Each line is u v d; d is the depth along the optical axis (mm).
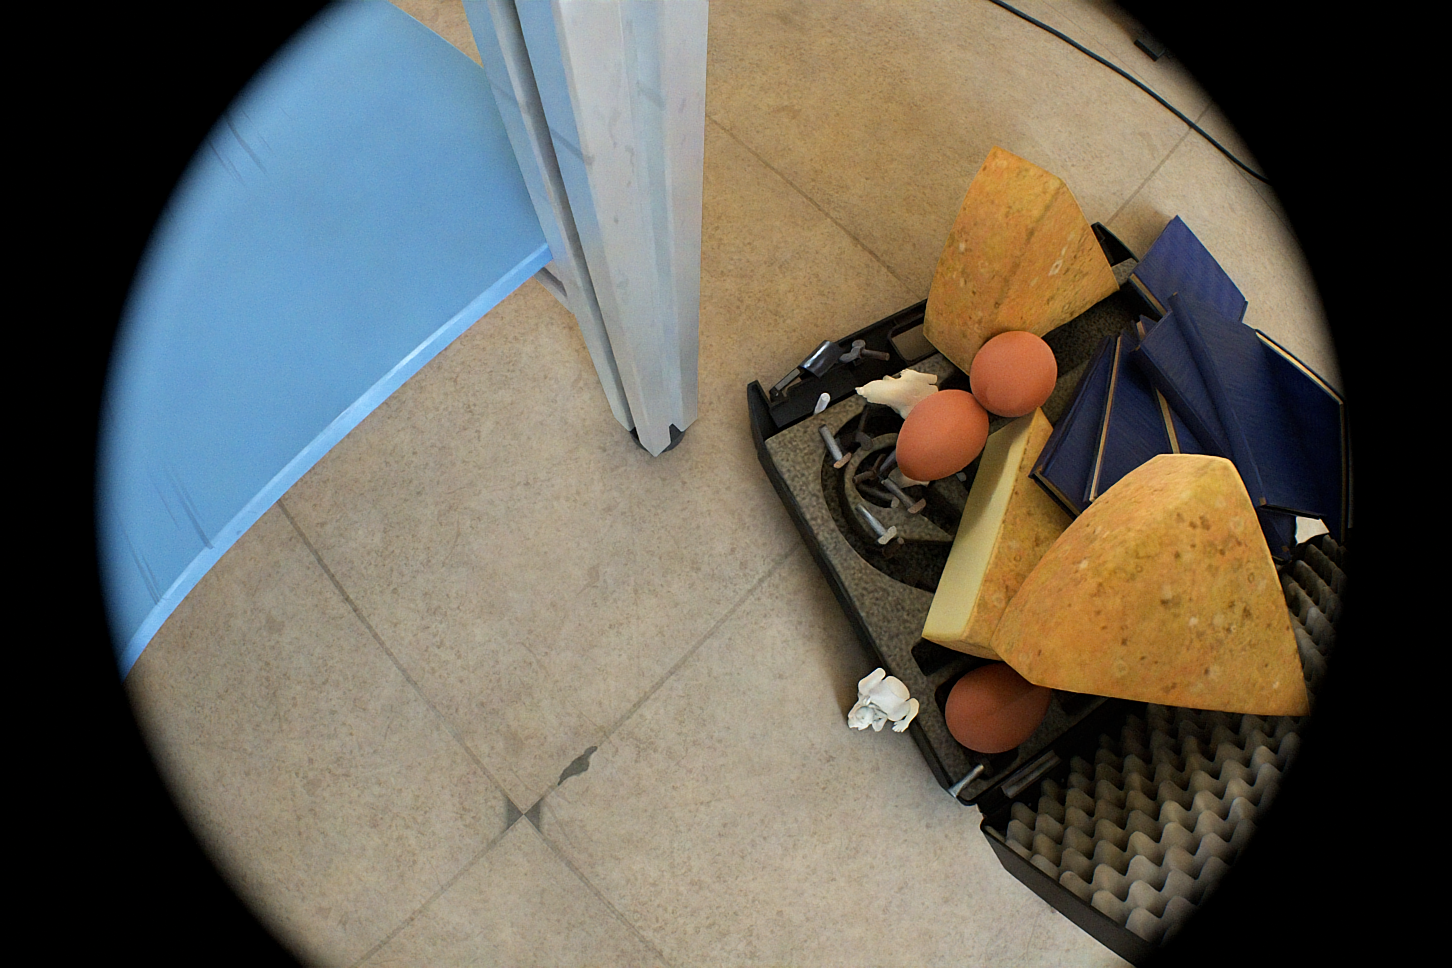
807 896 396
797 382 486
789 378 437
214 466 208
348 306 226
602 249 192
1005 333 377
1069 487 336
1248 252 562
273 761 392
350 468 447
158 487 204
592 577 440
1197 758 299
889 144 552
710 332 492
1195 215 565
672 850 399
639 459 463
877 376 469
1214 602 255
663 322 293
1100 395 385
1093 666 268
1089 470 348
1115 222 551
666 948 382
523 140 170
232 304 224
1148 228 553
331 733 401
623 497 455
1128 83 611
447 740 406
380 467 449
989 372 365
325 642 416
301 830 382
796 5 595
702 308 497
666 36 134
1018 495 357
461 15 569
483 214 239
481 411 464
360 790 393
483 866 388
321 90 254
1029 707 349
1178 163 583
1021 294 374
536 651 425
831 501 451
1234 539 252
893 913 396
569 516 449
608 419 469
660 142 171
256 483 208
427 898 379
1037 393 358
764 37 578
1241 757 284
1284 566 423
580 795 404
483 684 417
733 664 431
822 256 516
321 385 218
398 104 252
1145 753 350
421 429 458
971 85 582
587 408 470
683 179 191
